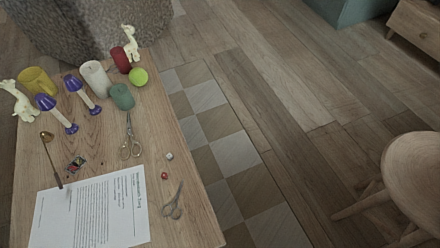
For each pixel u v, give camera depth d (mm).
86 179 677
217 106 1321
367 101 1296
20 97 758
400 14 1388
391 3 1662
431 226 540
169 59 1566
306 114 1268
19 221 622
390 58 1470
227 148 1172
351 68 1439
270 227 962
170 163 693
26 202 649
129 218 610
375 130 1193
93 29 1202
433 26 1256
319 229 954
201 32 1712
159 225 599
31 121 799
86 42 1232
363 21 1688
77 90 698
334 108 1281
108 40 1300
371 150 1134
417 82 1352
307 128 1219
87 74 747
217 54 1570
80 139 755
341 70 1434
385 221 959
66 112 819
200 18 1809
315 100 1317
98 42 1258
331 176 1073
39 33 1392
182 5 1922
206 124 1257
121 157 711
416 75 1382
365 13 1632
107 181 671
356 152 1132
